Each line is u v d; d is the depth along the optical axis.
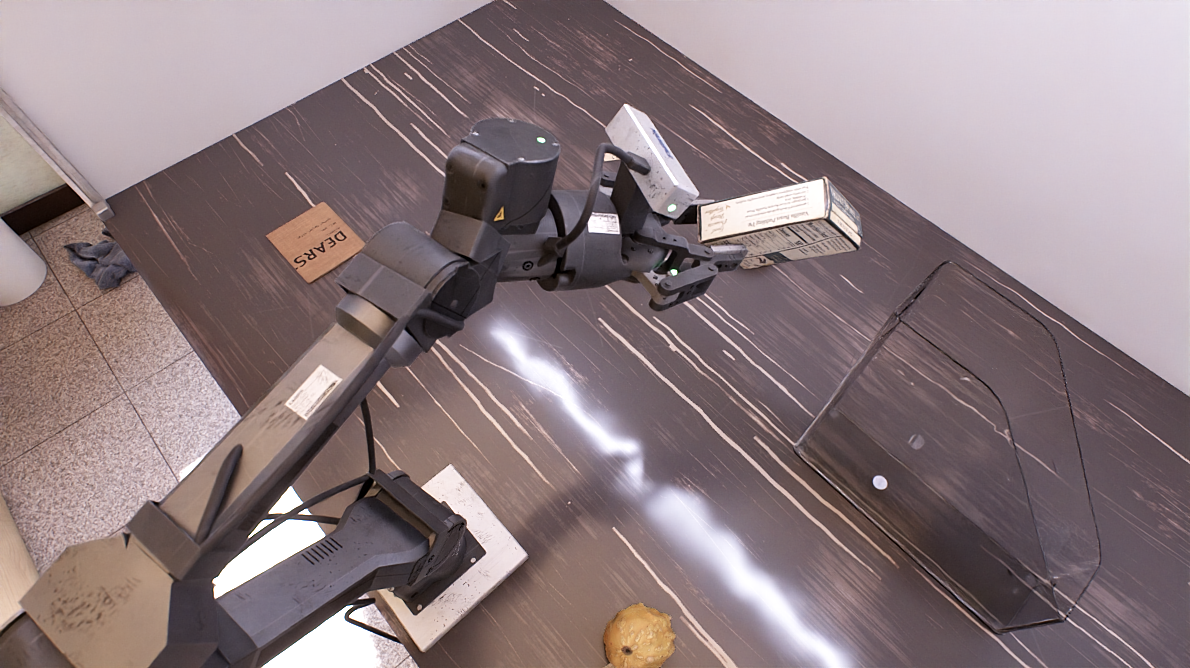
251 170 1.016
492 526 0.737
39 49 0.808
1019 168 0.842
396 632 0.696
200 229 0.957
